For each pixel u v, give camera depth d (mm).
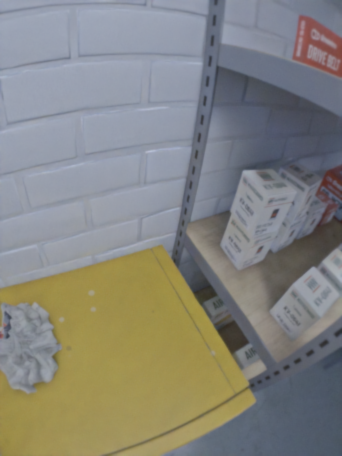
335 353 1102
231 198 672
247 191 444
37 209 452
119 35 307
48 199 446
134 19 296
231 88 438
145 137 443
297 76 223
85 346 442
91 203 493
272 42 391
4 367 375
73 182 445
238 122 504
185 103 430
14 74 288
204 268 558
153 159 482
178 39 340
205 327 477
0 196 398
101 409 346
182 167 525
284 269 519
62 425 315
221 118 479
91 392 370
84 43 298
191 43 351
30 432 295
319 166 802
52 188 435
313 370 1053
